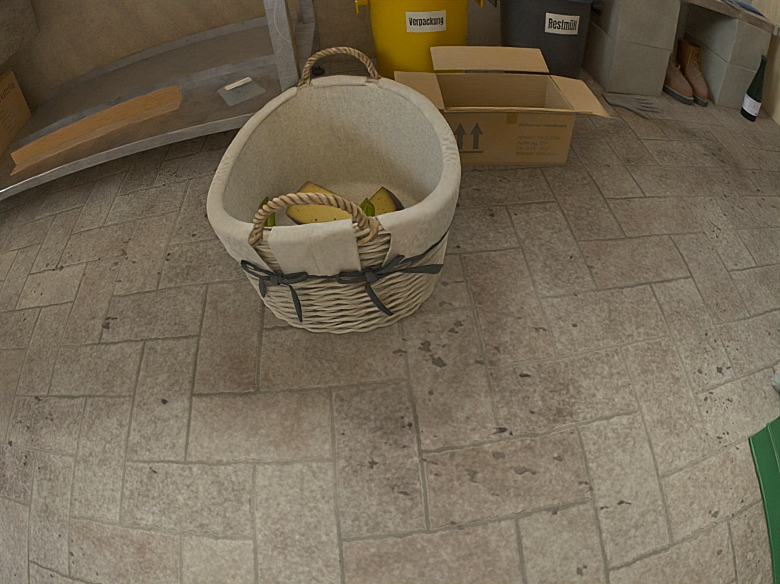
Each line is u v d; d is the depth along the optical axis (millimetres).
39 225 1081
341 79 805
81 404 710
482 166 1018
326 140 900
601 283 789
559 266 822
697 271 784
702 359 663
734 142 1083
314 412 687
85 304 864
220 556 545
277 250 568
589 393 661
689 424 596
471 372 708
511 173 997
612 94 1222
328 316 727
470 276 824
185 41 1195
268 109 802
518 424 645
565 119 905
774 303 707
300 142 884
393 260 600
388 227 557
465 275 827
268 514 588
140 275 899
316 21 1258
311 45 1099
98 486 609
